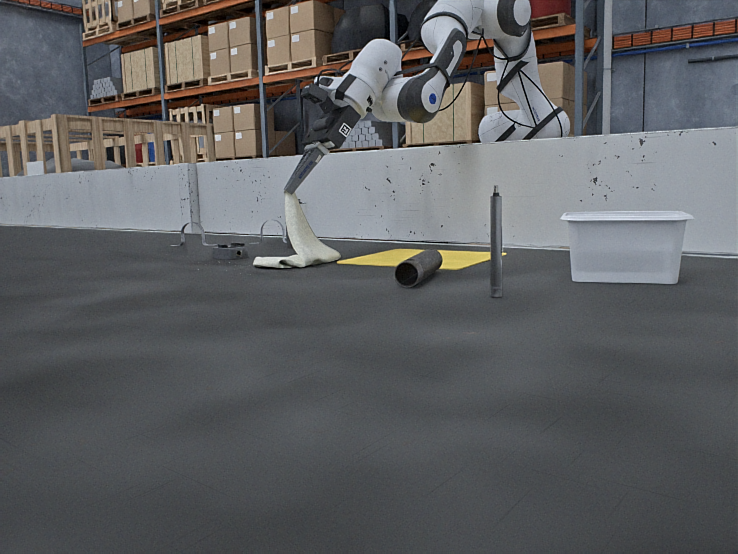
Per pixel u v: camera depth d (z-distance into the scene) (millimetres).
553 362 550
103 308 862
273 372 545
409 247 1540
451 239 1586
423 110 1323
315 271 1167
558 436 392
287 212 1274
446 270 1130
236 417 441
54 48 14161
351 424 422
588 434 394
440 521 298
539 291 894
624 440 383
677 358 549
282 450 384
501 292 858
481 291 908
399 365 555
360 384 506
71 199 2777
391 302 846
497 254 847
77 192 2735
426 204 1619
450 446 383
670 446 372
